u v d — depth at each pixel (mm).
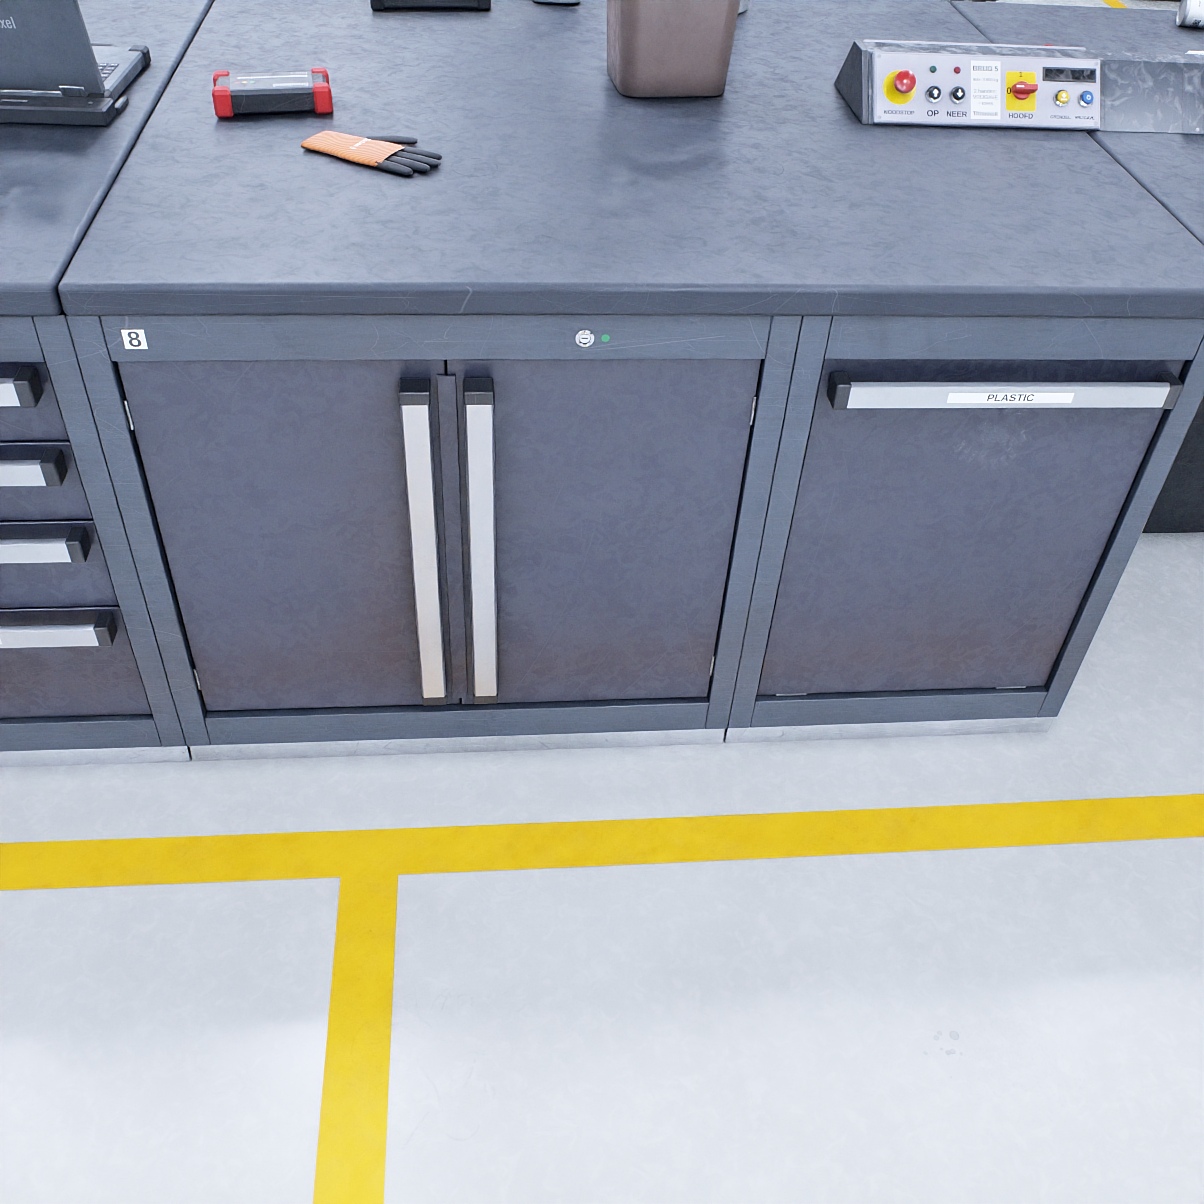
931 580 2087
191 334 1627
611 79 2250
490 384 1713
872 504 1957
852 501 1949
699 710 2249
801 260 1709
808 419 1815
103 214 1710
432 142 1971
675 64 2143
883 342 1735
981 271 1714
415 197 1804
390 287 1595
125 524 1834
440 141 1976
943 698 2290
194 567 1919
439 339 1667
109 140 1915
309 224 1716
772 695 2263
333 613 2014
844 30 2570
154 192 1774
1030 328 1740
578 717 2232
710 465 1873
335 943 1957
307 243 1670
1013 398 1786
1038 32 2645
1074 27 2692
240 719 2155
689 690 2225
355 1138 1719
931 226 1822
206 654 2052
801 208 1846
